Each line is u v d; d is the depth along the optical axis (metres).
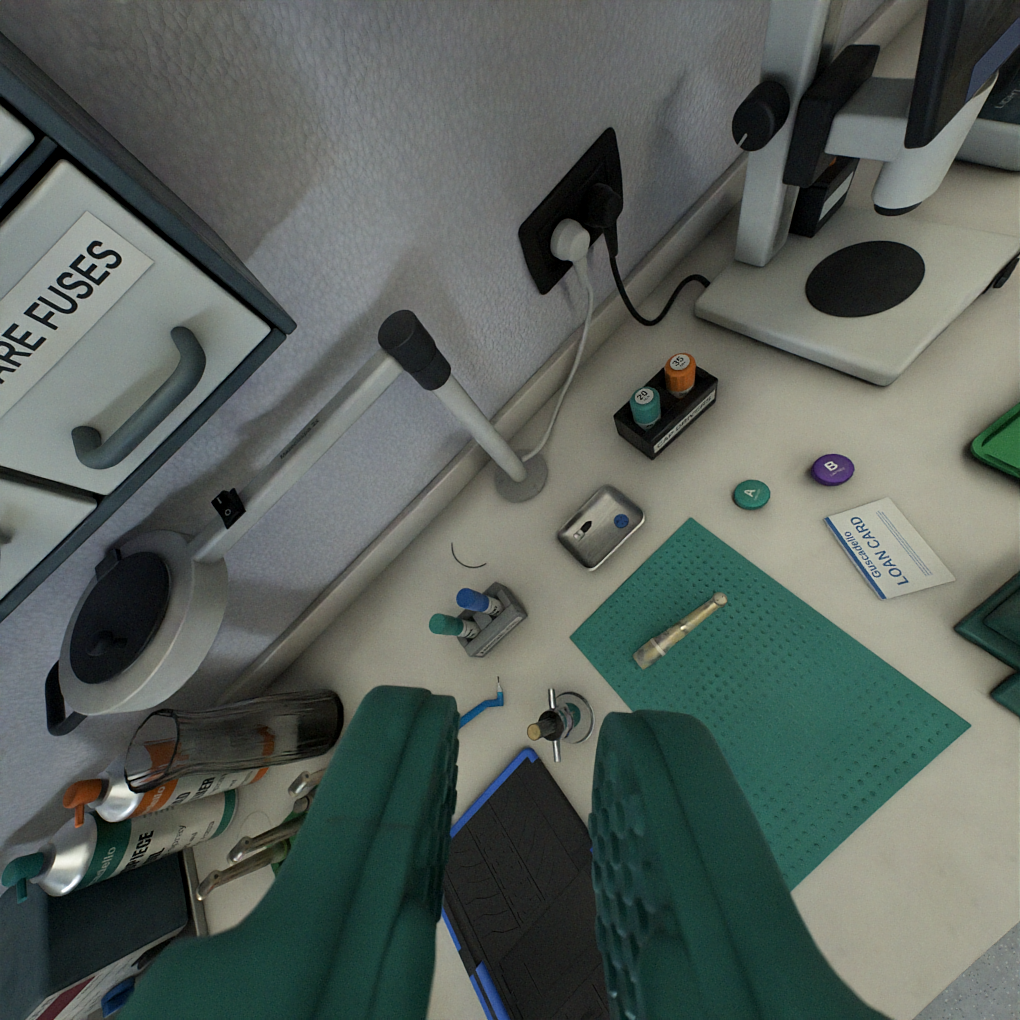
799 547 0.438
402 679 0.559
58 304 0.168
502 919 0.423
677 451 0.519
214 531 0.348
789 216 0.483
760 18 0.466
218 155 0.278
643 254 0.575
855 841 0.360
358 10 0.279
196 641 0.335
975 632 0.365
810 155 0.393
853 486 0.439
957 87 0.292
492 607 0.476
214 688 0.592
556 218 0.444
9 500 0.197
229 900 0.552
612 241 0.474
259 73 0.269
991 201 0.483
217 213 0.294
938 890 0.337
